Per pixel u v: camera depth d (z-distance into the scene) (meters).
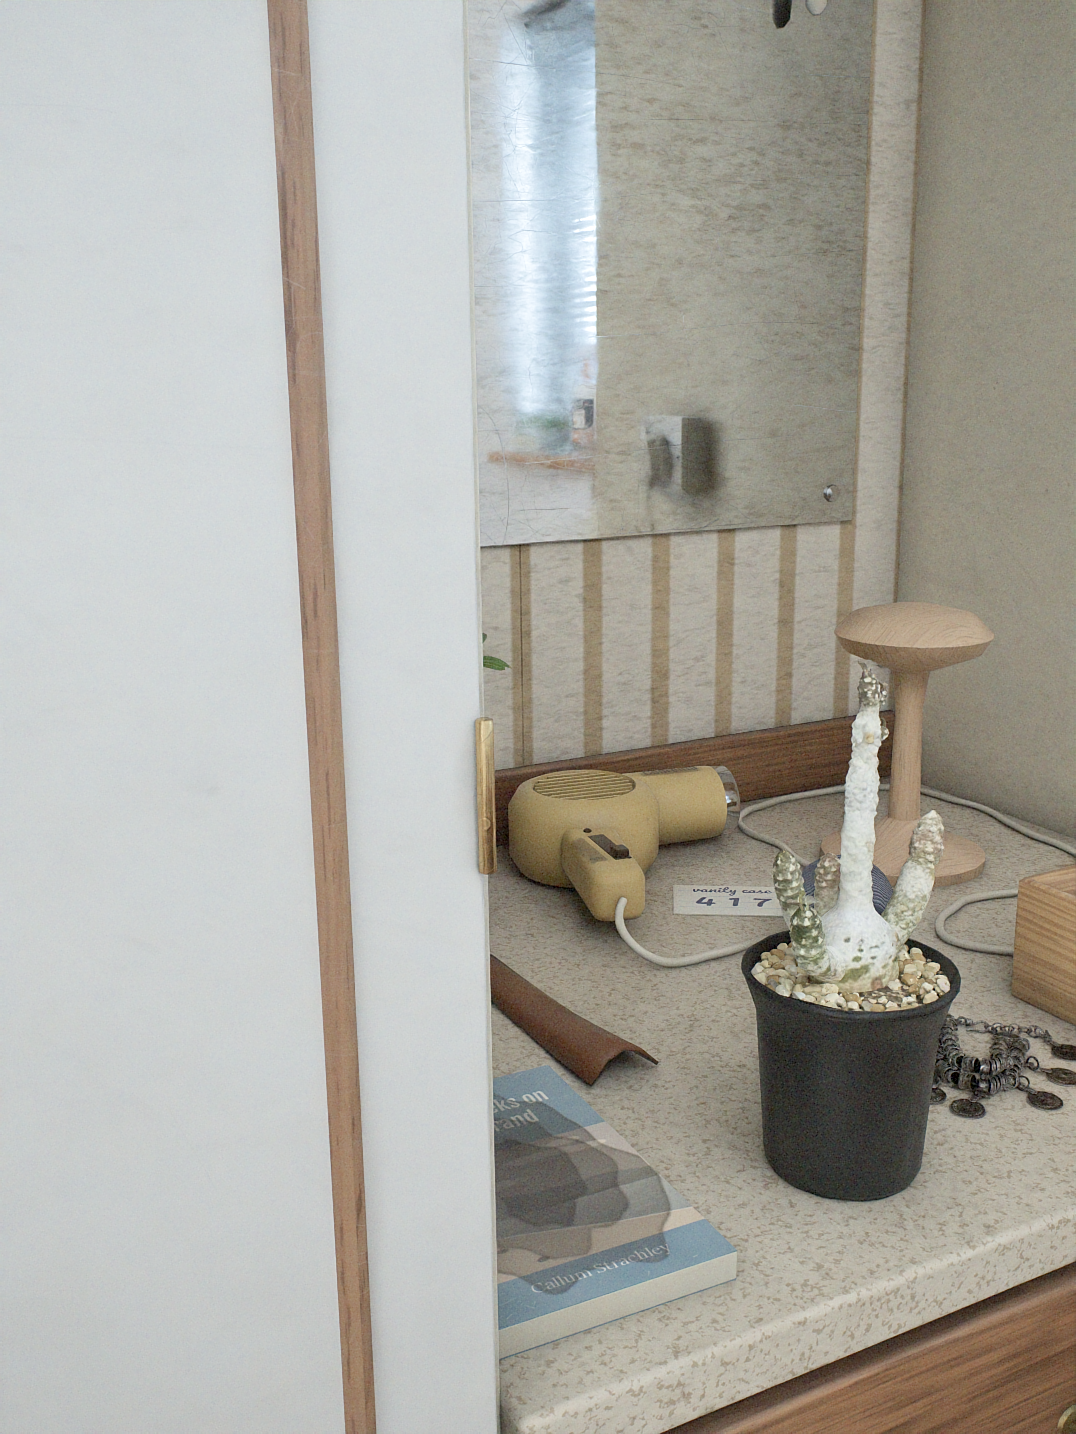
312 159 0.363
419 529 0.402
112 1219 0.402
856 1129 0.613
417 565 0.404
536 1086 0.704
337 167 0.370
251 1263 0.426
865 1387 0.574
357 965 0.422
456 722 0.420
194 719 0.383
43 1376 0.402
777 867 0.619
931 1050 0.618
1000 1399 0.618
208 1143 0.411
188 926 0.394
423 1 0.371
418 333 0.390
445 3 0.374
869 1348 0.587
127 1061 0.394
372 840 0.416
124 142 0.344
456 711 0.420
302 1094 0.422
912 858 0.661
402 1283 0.454
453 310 0.393
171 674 0.377
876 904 0.831
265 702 0.391
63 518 0.356
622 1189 0.614
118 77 0.341
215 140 0.354
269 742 0.394
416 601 0.406
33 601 0.357
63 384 0.349
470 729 0.423
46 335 0.345
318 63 0.362
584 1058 0.741
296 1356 0.441
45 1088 0.385
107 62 0.339
